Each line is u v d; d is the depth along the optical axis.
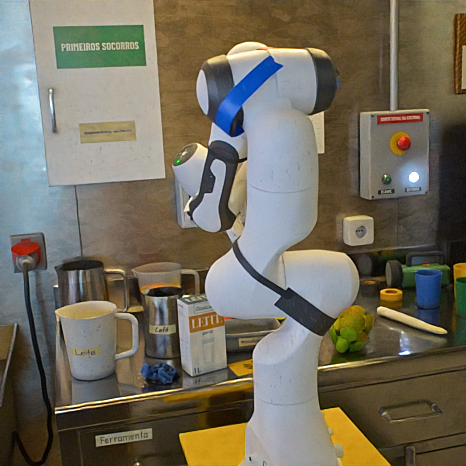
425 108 2.037
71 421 1.318
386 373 1.486
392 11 1.908
